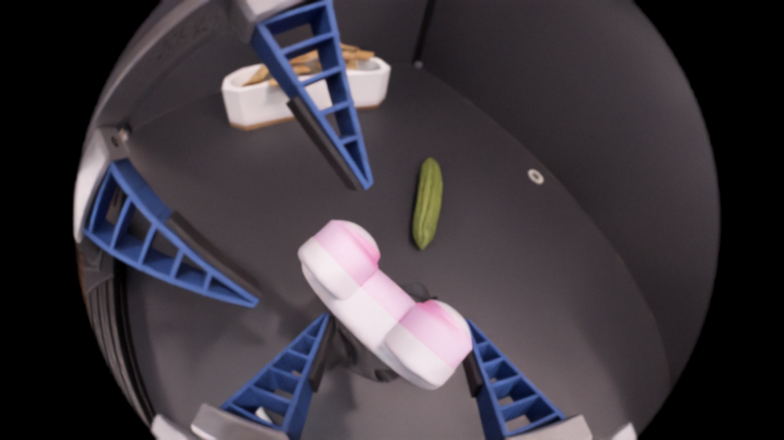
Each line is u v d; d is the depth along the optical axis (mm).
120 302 160
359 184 67
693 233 214
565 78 394
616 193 387
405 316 75
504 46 482
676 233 262
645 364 255
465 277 318
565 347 275
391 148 447
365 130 467
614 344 283
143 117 368
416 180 408
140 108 341
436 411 212
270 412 178
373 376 212
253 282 59
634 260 375
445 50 646
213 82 463
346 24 546
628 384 232
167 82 361
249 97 362
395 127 492
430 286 301
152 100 359
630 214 367
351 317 76
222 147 374
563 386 239
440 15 590
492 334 276
